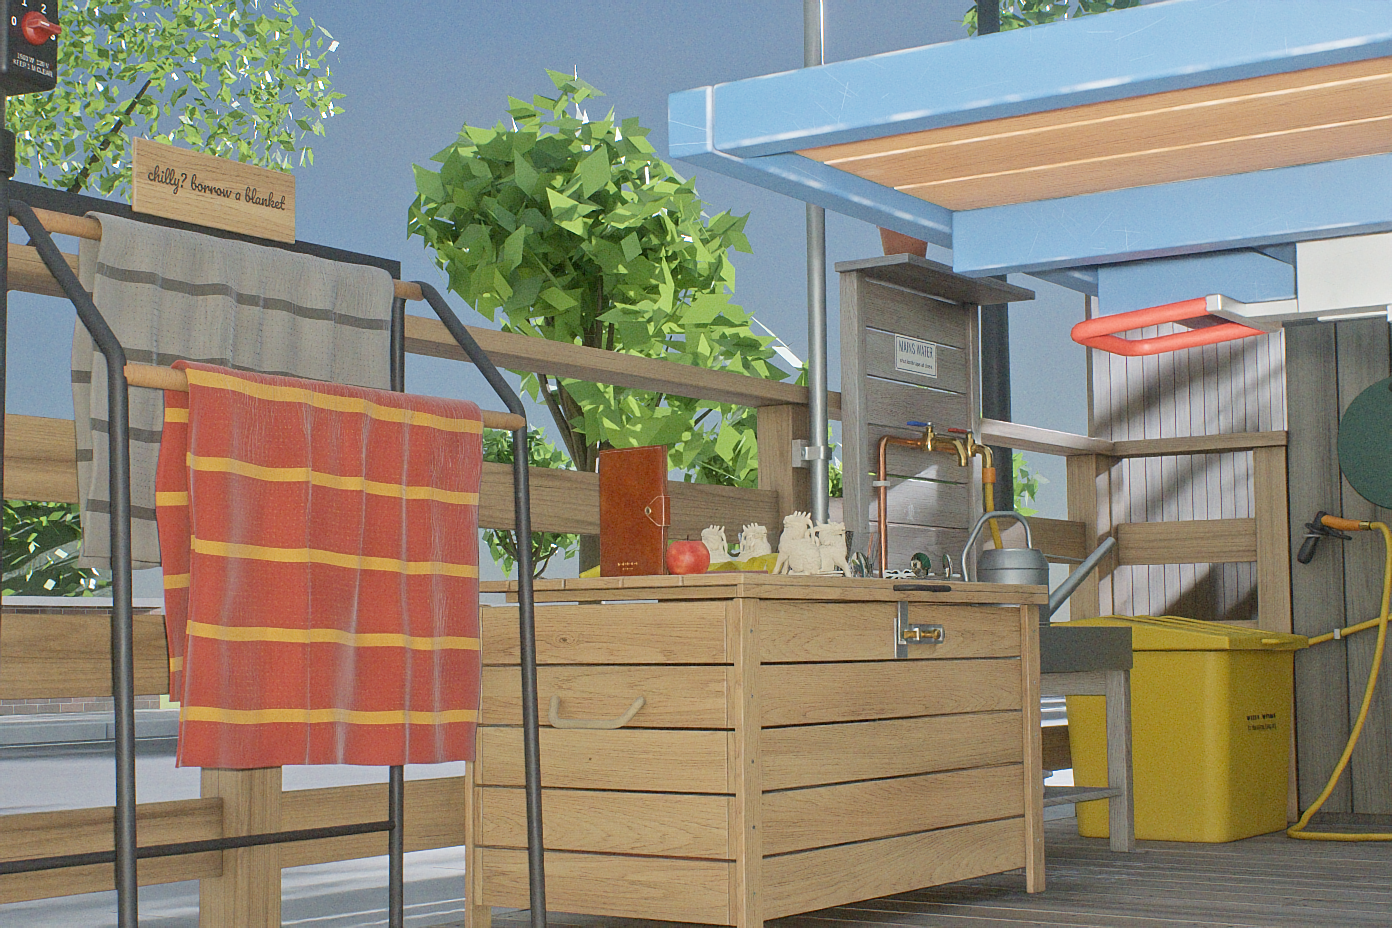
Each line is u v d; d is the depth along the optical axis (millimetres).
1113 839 4904
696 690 3362
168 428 2788
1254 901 3956
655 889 3383
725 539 4103
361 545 3002
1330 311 1145
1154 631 5148
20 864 2838
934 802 3830
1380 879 4302
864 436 4739
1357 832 5348
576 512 4024
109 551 2917
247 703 2826
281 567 2878
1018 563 4797
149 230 2997
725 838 3313
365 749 3013
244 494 2838
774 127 940
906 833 3954
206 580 2769
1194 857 4769
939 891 4161
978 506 5179
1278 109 942
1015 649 4134
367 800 3516
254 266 3152
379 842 3534
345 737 2985
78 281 2756
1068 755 5757
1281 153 1028
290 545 2884
